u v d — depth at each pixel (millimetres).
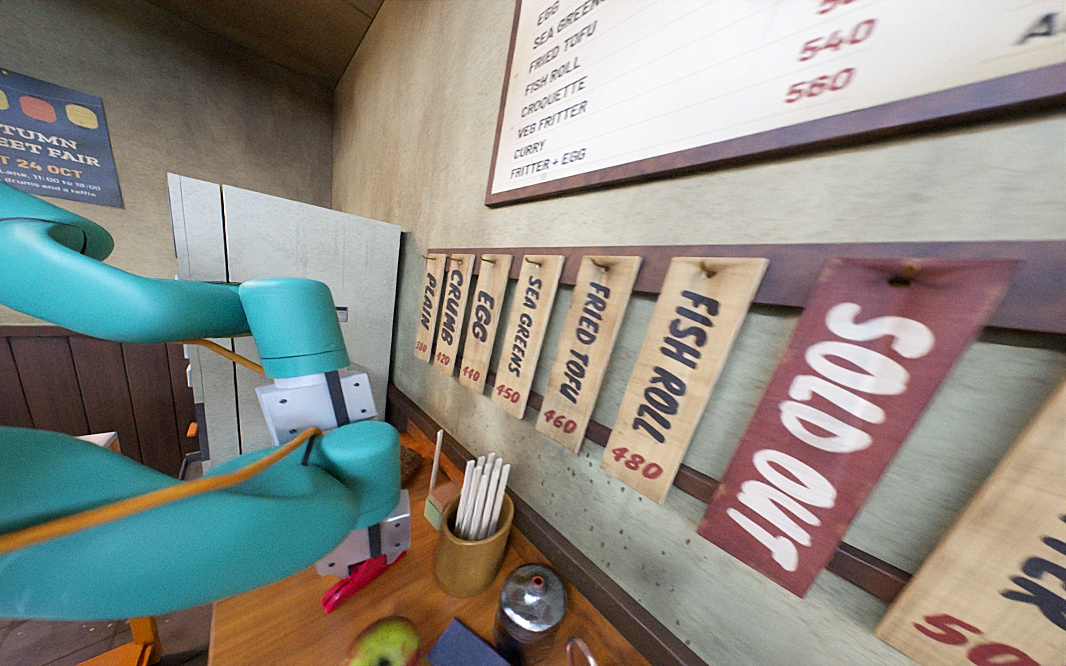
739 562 259
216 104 1059
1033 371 158
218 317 272
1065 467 138
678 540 295
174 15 945
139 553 141
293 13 881
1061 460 139
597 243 349
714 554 273
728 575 265
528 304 399
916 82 172
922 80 171
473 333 496
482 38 493
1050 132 152
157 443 1261
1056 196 151
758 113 225
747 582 255
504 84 436
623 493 338
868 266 176
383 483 307
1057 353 153
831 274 187
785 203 227
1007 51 152
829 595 218
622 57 302
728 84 238
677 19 263
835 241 209
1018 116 158
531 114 398
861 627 207
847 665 213
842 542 208
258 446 683
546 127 380
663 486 272
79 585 131
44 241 216
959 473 176
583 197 361
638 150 294
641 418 286
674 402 264
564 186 363
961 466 175
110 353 1094
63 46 847
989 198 165
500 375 444
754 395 246
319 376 308
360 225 666
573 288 377
